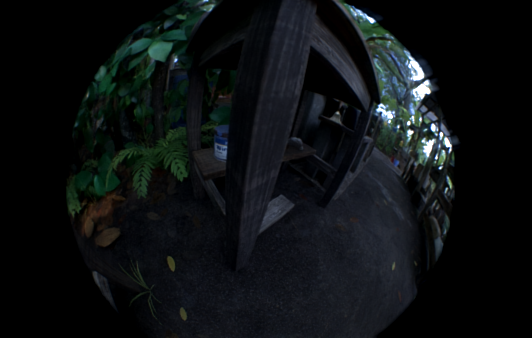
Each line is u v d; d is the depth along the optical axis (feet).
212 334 0.441
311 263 1.293
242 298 0.883
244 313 0.741
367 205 2.394
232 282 1.012
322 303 0.834
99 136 0.918
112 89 0.574
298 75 0.275
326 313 0.705
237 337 0.472
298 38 0.182
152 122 1.842
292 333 0.536
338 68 0.391
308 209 2.044
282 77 0.257
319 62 0.776
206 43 0.566
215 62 0.876
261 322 0.668
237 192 0.480
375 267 1.114
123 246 0.777
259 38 0.189
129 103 1.159
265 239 1.513
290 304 0.860
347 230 1.759
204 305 0.718
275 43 0.178
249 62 0.250
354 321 0.454
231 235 0.721
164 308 0.491
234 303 0.820
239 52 0.912
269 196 0.556
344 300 0.804
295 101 0.332
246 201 0.475
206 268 1.069
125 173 1.727
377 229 1.796
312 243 1.536
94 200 0.847
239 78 0.303
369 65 0.350
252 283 1.041
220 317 0.650
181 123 4.518
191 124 1.150
